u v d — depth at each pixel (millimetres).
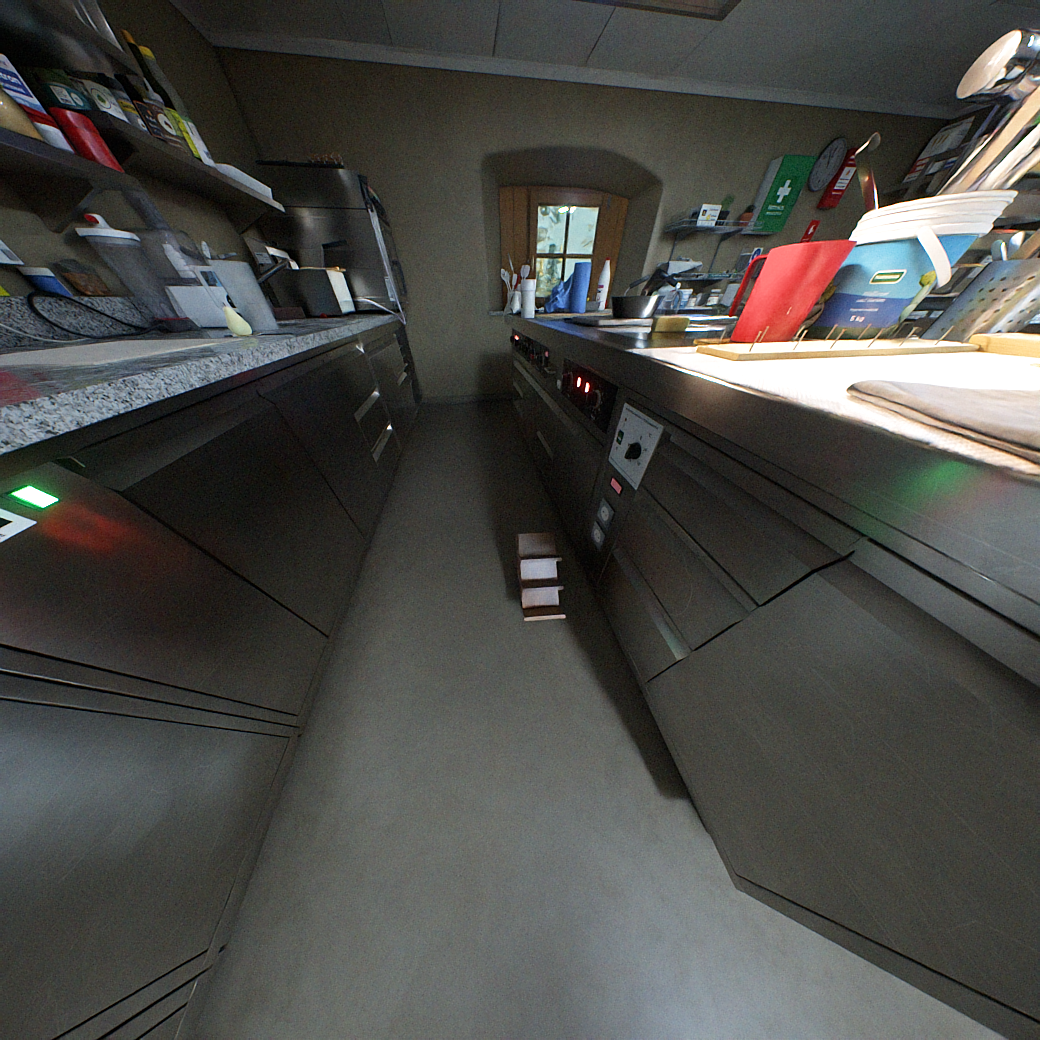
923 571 229
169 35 1232
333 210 1635
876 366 401
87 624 349
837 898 324
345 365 1183
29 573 311
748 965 486
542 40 1523
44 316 721
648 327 961
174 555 455
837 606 289
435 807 640
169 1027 378
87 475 381
